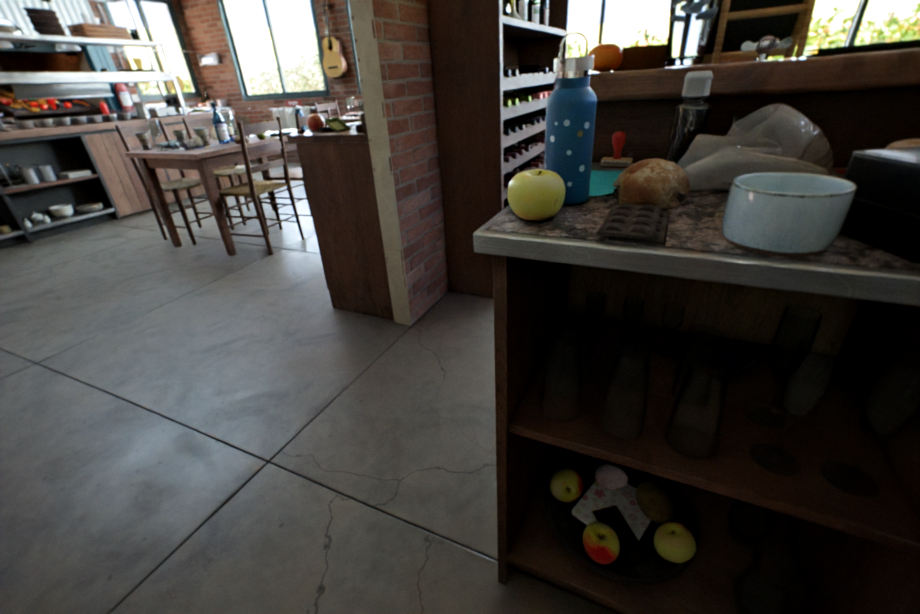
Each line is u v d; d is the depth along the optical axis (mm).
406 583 1042
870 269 409
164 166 3070
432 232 2162
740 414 771
